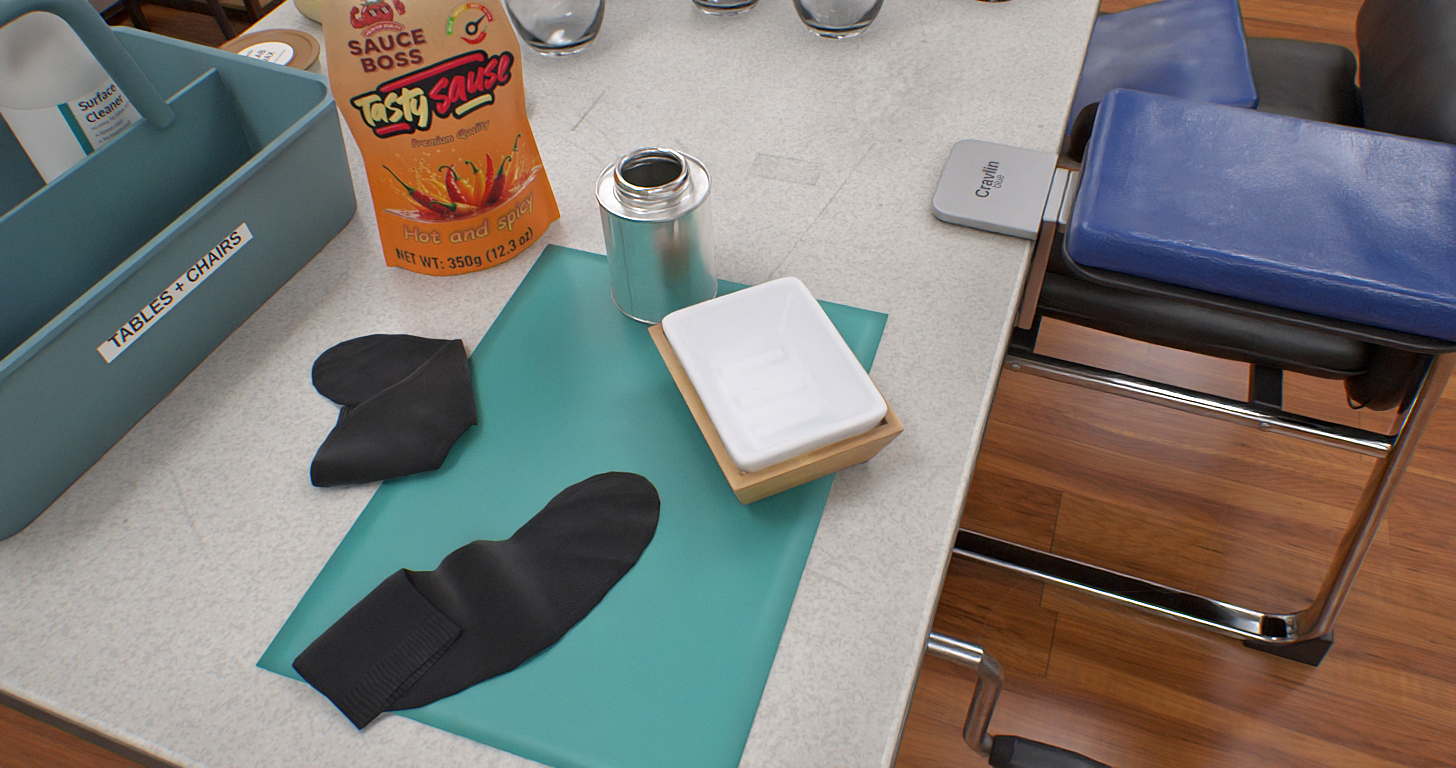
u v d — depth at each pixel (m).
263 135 0.721
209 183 0.710
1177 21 1.156
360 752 0.459
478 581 0.490
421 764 0.455
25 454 0.526
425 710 0.470
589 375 0.610
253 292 0.643
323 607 0.508
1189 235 0.613
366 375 0.613
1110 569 1.356
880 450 0.551
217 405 0.602
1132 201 0.645
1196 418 1.526
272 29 0.832
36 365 0.515
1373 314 0.586
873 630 0.494
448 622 0.495
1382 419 1.516
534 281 0.668
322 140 0.656
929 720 1.222
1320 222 0.630
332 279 0.676
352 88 0.582
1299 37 2.244
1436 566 1.347
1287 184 0.656
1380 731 1.200
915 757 1.193
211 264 0.601
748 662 0.483
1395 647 1.271
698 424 0.534
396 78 0.581
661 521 0.538
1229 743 1.195
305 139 0.641
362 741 0.462
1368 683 1.240
